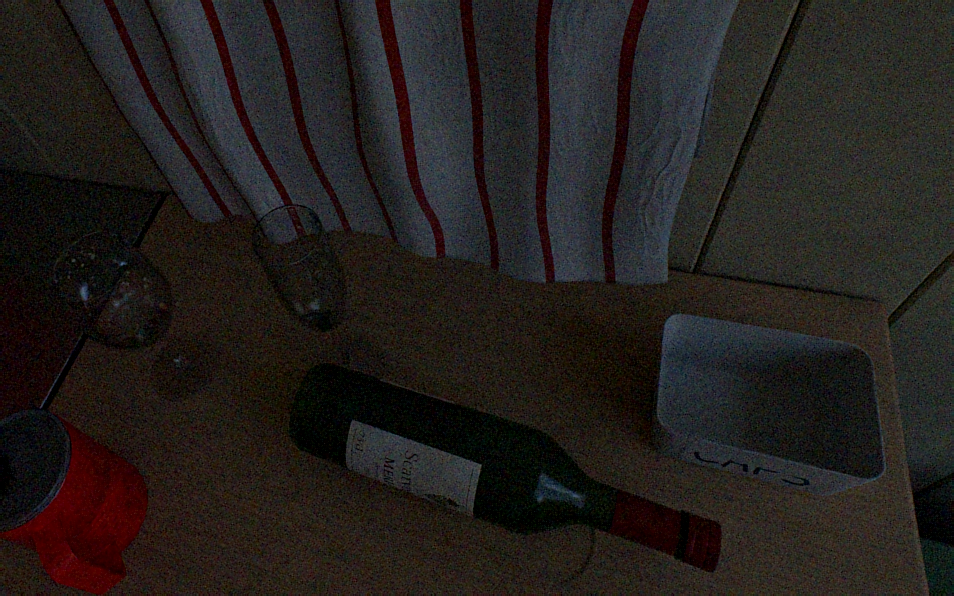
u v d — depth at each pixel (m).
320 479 0.568
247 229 0.748
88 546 0.527
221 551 0.552
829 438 0.494
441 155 0.445
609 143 0.391
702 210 0.537
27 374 0.703
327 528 0.543
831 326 0.544
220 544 0.556
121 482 0.547
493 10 0.343
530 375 0.577
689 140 0.369
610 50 0.336
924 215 0.471
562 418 0.550
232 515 0.568
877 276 0.533
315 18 0.396
